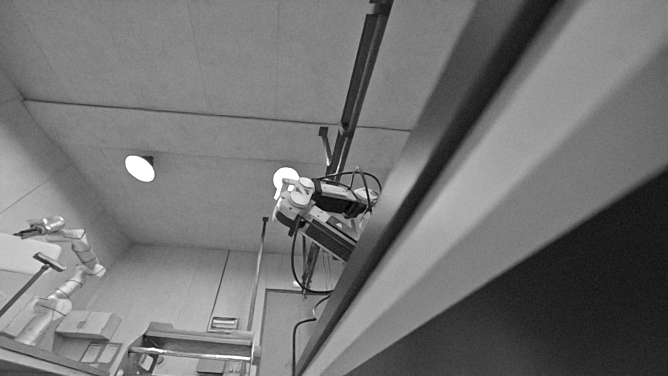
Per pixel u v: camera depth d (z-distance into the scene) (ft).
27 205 10.213
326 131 10.004
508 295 0.671
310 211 1.522
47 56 8.599
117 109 9.735
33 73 9.054
